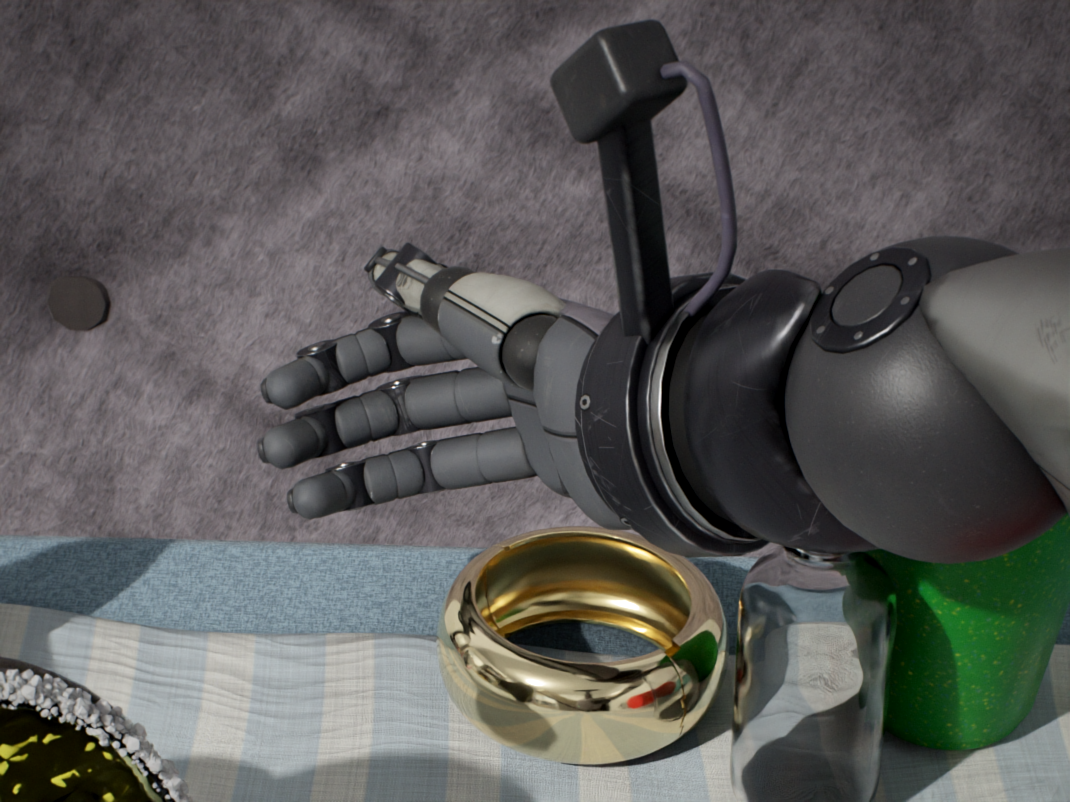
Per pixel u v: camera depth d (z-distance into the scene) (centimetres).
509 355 64.3
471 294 65.8
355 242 99.6
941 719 70.3
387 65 95.9
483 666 69.9
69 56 96.0
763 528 59.0
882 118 95.4
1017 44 93.4
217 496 105.9
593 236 98.7
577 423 60.9
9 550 78.5
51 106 97.1
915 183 96.7
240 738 72.1
